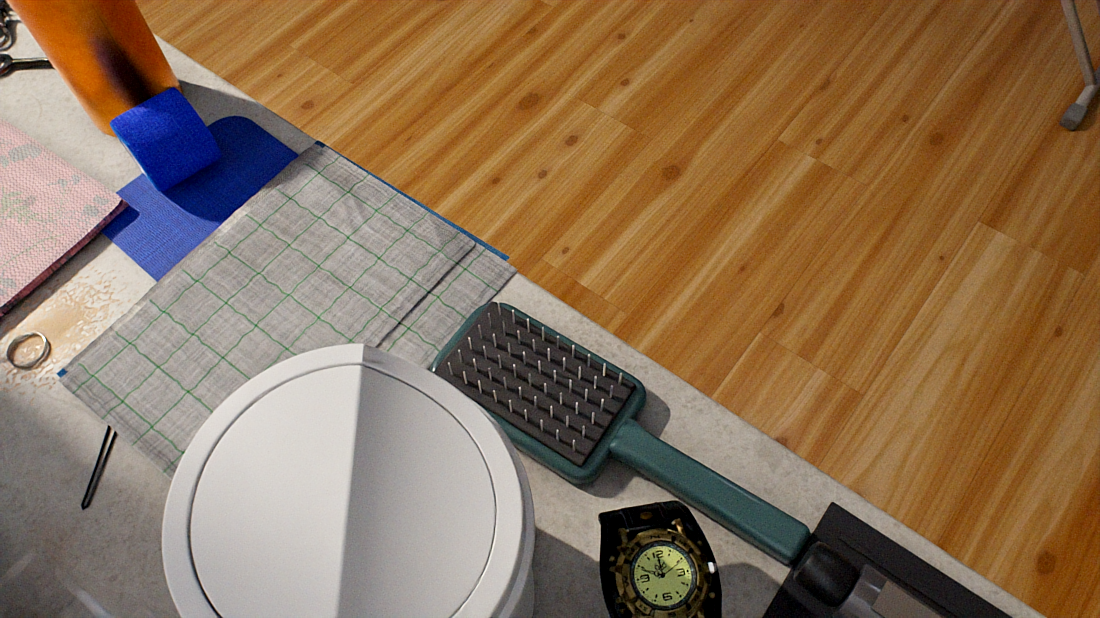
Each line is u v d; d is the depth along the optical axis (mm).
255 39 1788
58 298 559
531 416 487
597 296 1439
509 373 502
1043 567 1191
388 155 1613
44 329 546
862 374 1351
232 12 1834
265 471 315
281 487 311
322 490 310
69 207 581
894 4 1794
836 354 1370
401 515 318
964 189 1536
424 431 339
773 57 1722
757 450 492
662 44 1750
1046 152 1576
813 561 414
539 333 515
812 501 476
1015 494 1245
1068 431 1293
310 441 320
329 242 569
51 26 540
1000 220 1499
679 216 1521
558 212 1533
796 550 446
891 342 1379
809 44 1739
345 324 535
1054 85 1662
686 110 1654
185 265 564
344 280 552
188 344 532
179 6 1847
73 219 576
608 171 1579
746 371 1359
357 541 304
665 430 500
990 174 1553
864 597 401
